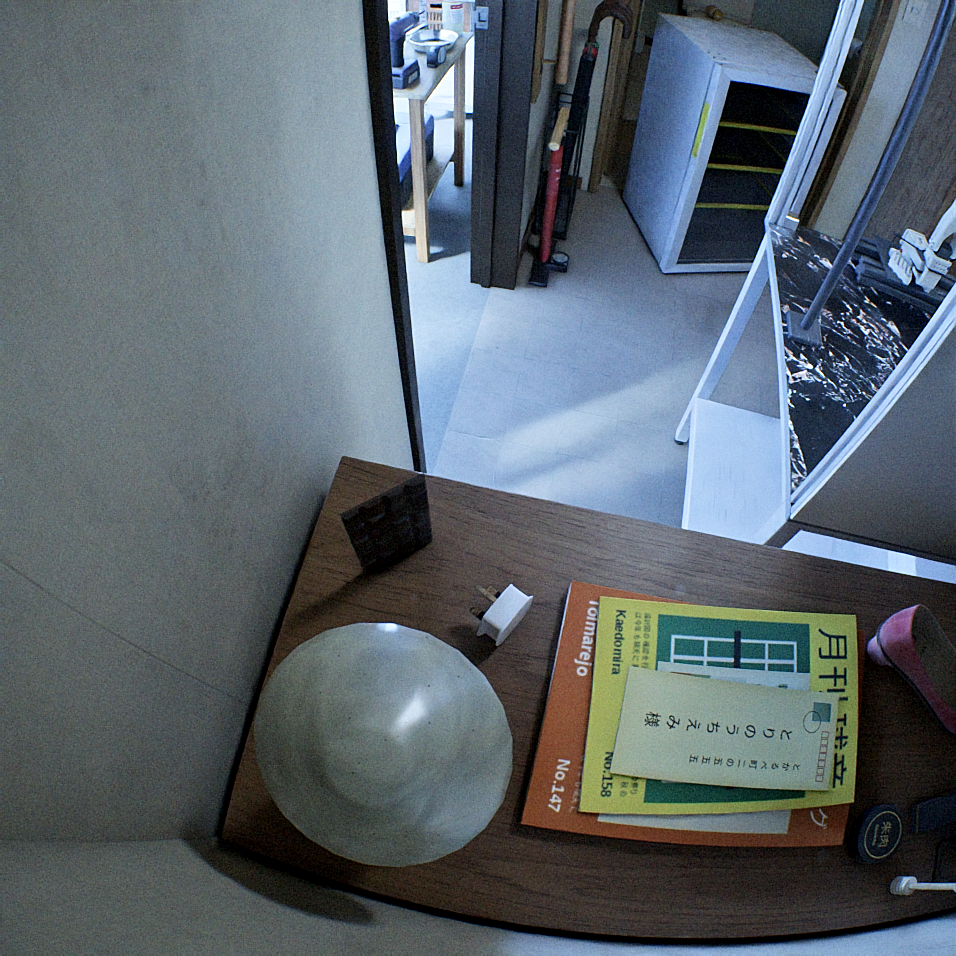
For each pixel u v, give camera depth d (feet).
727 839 1.408
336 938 0.950
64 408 0.793
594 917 1.351
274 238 1.358
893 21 4.035
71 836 0.835
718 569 1.864
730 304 6.686
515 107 4.653
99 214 0.750
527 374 6.076
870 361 2.944
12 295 0.619
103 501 0.941
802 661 1.642
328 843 0.949
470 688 1.017
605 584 1.838
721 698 1.588
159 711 1.210
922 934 1.047
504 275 6.459
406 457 3.375
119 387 0.929
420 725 0.948
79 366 0.809
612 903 1.372
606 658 1.656
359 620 1.766
